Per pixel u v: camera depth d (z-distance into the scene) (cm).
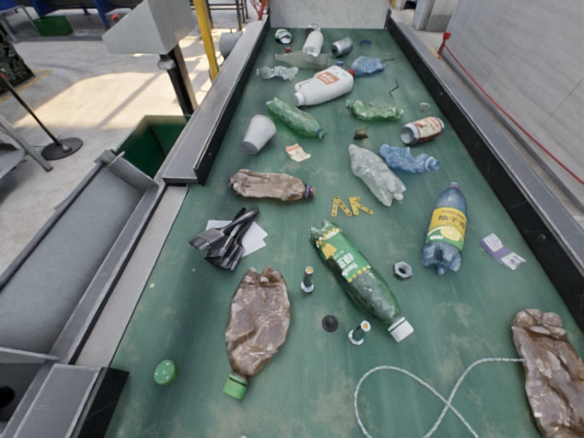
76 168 197.8
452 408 33.5
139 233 52.2
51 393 32.9
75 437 27.8
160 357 38.2
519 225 52.1
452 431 32.2
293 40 135.5
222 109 75.0
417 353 38.1
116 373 33.9
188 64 336.1
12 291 38.8
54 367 34.8
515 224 53.1
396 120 81.4
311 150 71.5
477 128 67.2
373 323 41.1
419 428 32.5
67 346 38.2
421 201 58.4
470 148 68.8
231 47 153.2
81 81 306.3
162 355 38.4
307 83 86.7
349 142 73.8
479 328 40.3
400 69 108.5
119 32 120.3
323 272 47.1
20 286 39.8
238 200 59.2
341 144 73.2
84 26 472.0
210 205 58.3
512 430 32.1
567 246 42.9
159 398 34.9
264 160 68.8
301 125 80.1
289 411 33.8
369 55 119.7
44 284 42.3
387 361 37.5
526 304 42.7
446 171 65.1
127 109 258.4
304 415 33.5
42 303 41.4
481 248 50.0
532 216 49.2
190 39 406.9
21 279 40.1
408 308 42.6
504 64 232.7
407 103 88.7
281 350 38.7
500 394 34.6
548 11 189.9
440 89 85.5
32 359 40.3
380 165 66.9
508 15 229.3
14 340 37.4
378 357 37.9
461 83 289.5
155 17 116.3
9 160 174.0
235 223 49.7
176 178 60.5
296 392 35.2
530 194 50.8
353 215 55.9
